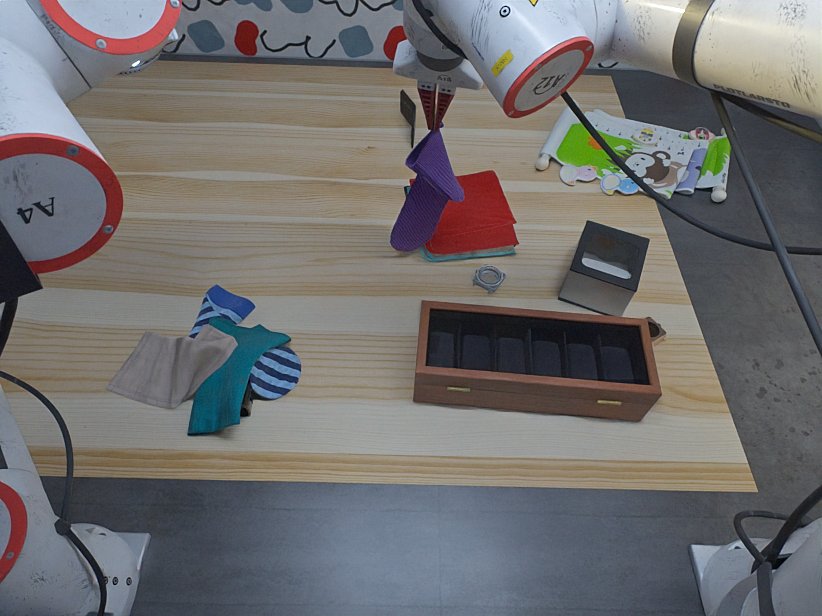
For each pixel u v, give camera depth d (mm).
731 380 832
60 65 337
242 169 1074
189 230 977
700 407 803
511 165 1104
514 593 654
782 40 347
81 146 269
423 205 859
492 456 751
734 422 792
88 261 929
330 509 705
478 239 966
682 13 393
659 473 743
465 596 651
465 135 1156
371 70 1287
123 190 1031
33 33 321
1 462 524
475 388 750
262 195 1034
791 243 1002
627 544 690
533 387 735
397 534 689
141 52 344
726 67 381
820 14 332
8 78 283
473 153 1122
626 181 1061
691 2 388
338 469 734
